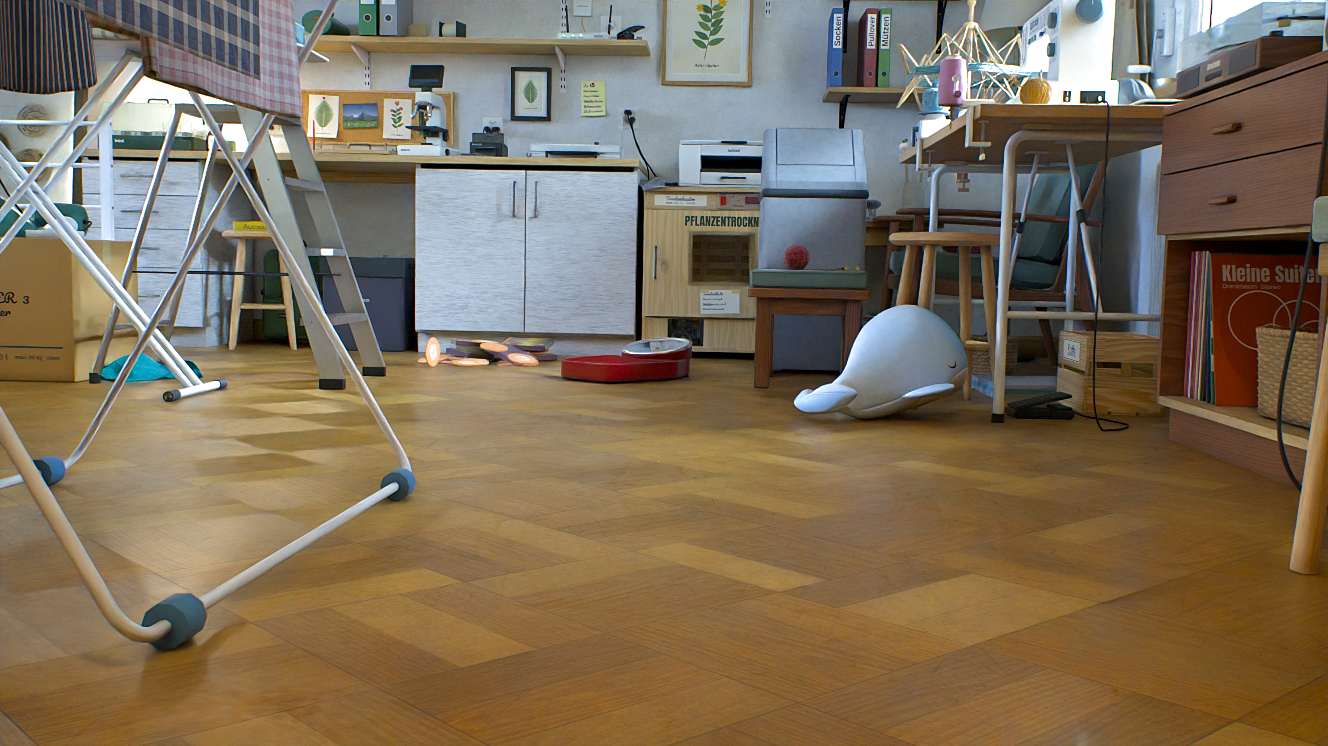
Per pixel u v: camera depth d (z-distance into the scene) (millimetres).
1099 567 1551
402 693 1051
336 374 3452
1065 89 3026
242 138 5403
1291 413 2234
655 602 1347
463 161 4767
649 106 5308
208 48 1359
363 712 1006
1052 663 1168
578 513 1815
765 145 4318
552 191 4787
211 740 944
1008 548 1645
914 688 1089
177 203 4860
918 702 1054
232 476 2067
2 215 3174
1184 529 1794
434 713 1006
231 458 2250
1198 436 2594
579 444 2504
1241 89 2305
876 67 5058
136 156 4826
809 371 4370
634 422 2869
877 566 1530
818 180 4201
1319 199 1508
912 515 1851
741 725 993
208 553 1532
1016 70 3917
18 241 3485
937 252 4307
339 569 1464
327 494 1925
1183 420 2679
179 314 4898
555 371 4167
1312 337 2135
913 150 3804
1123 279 4383
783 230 4218
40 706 1010
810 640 1222
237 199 5228
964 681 1111
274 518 1742
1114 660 1181
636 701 1042
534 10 5297
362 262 4872
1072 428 2923
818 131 4342
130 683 1066
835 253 4217
